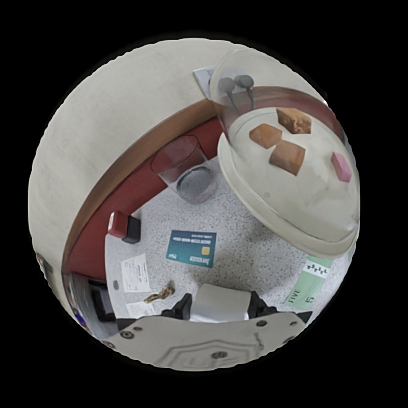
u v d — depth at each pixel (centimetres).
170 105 15.6
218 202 19.6
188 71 10.5
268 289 10.1
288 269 10.1
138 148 19.0
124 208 29.3
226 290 10.3
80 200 20.8
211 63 9.1
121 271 21.7
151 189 28.4
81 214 22.8
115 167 19.6
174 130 19.0
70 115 6.0
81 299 35.3
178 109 16.6
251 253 13.6
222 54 6.3
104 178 20.0
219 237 16.7
